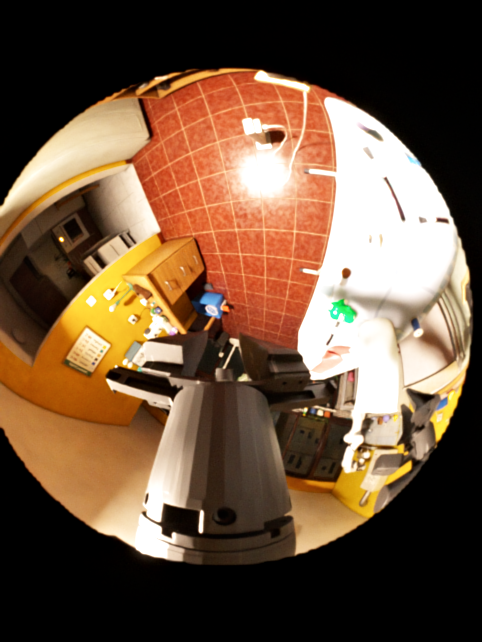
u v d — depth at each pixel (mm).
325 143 249
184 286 1340
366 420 1186
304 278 1126
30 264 756
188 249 1243
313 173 455
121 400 1344
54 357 620
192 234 1290
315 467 1193
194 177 775
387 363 157
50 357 581
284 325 1800
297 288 1251
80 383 858
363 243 141
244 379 2296
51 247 1214
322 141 247
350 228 148
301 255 976
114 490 290
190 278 1390
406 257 99
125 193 1042
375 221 108
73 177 314
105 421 1089
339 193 119
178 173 766
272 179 617
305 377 71
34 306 1040
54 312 1491
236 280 1567
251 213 892
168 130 404
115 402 1258
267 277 1332
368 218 114
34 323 1115
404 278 124
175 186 882
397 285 145
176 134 444
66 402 670
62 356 698
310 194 585
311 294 1216
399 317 177
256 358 101
